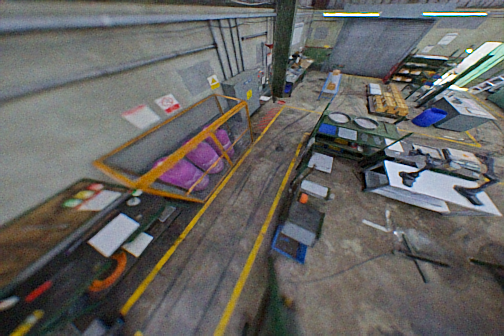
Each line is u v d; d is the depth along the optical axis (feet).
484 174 5.506
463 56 16.355
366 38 18.296
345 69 22.351
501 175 8.790
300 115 13.931
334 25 18.599
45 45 2.678
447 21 14.761
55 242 4.144
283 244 6.167
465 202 5.697
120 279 5.090
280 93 16.139
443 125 11.938
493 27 13.967
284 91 16.729
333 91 14.468
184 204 6.863
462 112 10.741
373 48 18.848
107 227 4.837
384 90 18.285
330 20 18.345
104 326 4.471
